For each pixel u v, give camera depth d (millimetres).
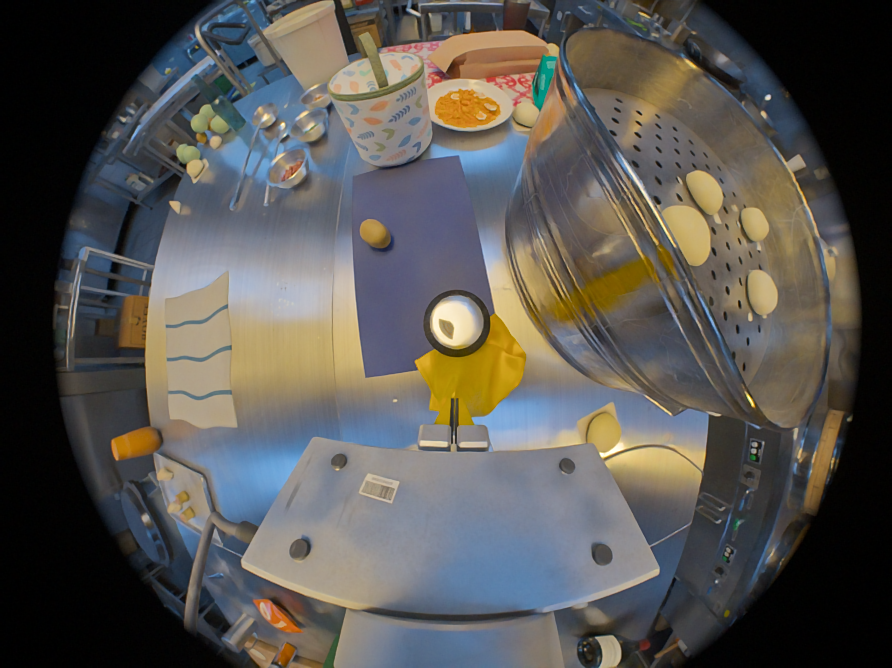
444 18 1225
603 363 199
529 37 295
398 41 1148
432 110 330
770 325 155
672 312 87
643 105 188
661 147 178
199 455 270
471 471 63
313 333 300
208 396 284
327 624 230
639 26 499
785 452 291
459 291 200
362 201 317
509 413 290
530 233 205
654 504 269
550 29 1109
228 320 299
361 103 191
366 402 290
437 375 192
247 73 1491
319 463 60
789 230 122
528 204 192
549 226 164
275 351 296
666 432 284
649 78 154
